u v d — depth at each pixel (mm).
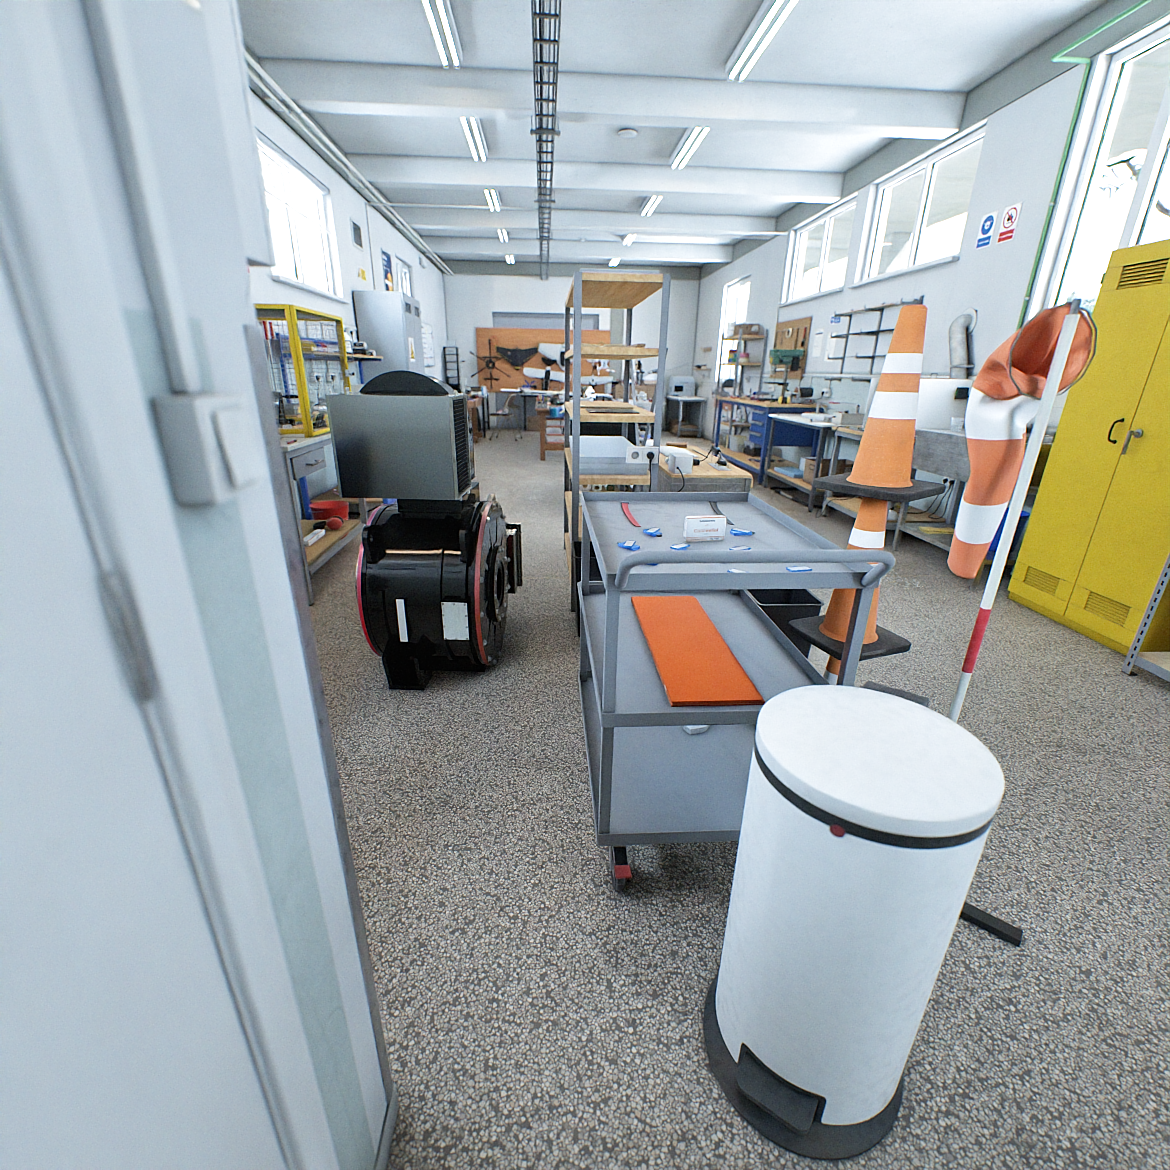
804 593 2307
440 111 4220
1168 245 2502
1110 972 1269
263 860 552
